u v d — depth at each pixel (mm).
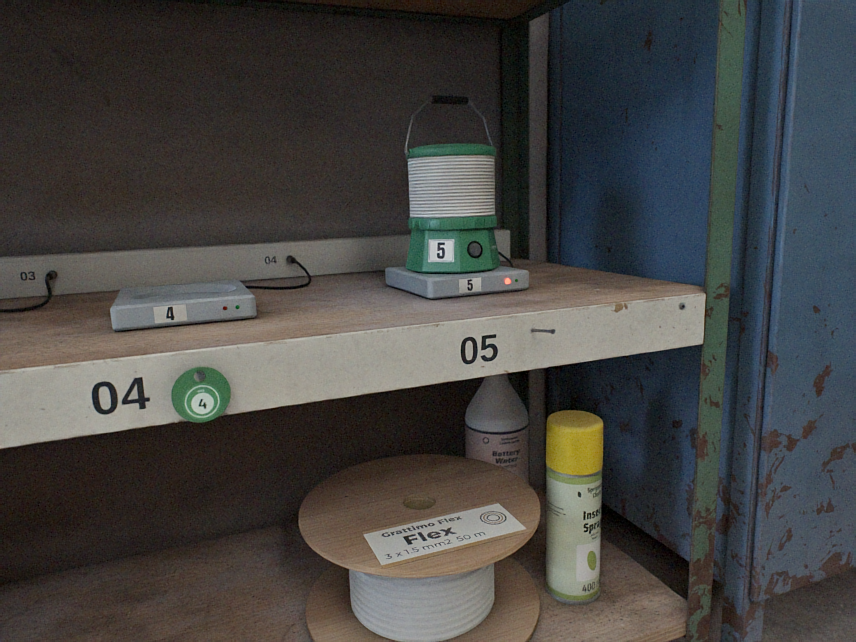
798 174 601
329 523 650
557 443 673
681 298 585
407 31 854
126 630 678
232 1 744
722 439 703
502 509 667
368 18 832
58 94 718
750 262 642
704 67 675
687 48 694
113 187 754
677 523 782
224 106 785
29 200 725
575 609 689
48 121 719
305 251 811
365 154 861
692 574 653
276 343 452
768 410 642
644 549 980
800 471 673
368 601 647
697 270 712
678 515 779
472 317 514
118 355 421
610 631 653
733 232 662
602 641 639
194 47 762
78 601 731
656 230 766
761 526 665
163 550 833
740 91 573
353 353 475
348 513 670
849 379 678
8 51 695
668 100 727
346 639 644
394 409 939
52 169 728
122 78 739
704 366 611
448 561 576
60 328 521
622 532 1031
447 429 978
